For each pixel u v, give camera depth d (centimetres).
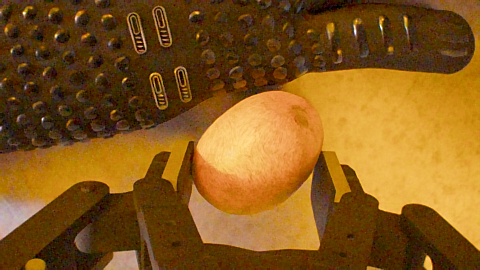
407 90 19.7
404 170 20.7
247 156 15.4
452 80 19.5
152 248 10.4
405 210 13.7
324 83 19.7
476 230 21.7
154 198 13.5
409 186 21.0
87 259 13.6
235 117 16.2
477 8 18.5
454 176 20.8
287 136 15.4
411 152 20.5
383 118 20.1
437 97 19.7
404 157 20.6
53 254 11.2
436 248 11.9
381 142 20.4
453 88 19.6
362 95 19.8
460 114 19.9
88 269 13.2
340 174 16.2
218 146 16.2
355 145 20.4
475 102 19.8
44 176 21.0
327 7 18.7
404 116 20.0
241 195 16.0
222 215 21.5
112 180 21.0
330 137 20.3
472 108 19.9
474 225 21.6
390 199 21.2
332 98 19.8
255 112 15.9
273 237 21.8
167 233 11.0
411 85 19.6
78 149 20.6
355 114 20.0
